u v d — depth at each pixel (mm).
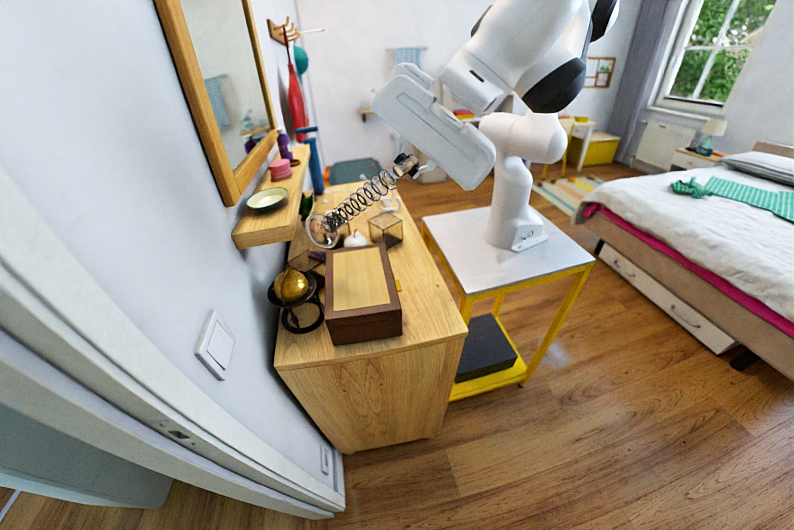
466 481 888
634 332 1294
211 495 890
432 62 2739
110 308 191
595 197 1719
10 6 136
